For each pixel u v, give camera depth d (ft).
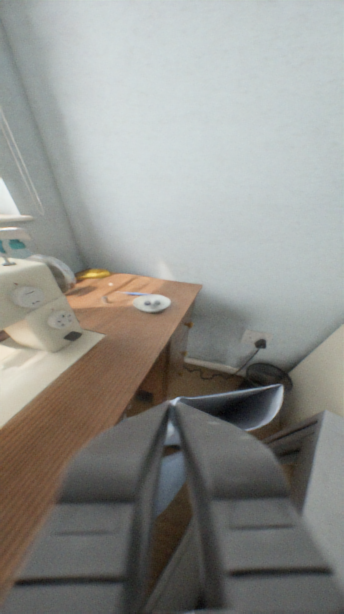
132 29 1.217
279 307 2.365
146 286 2.148
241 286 2.311
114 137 1.640
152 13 1.155
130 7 1.162
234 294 2.423
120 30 1.233
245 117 1.341
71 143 1.765
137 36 1.231
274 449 1.170
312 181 1.473
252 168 1.521
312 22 1.030
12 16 1.325
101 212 2.162
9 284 0.801
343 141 1.289
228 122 1.382
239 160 1.510
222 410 0.813
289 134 1.337
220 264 2.187
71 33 1.302
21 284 0.848
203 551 0.183
